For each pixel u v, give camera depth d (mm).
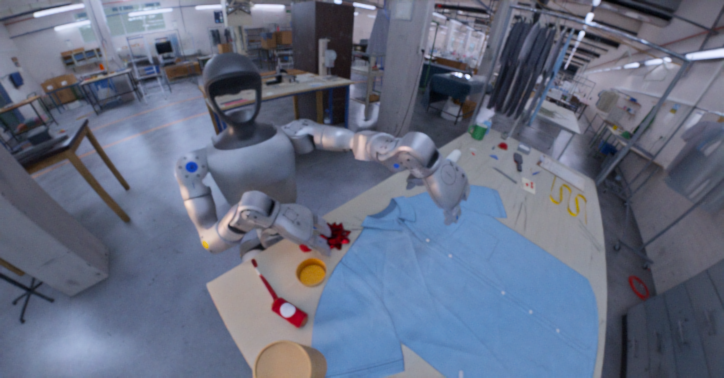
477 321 423
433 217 677
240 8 4247
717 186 787
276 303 390
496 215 713
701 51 1316
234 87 338
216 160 403
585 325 394
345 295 458
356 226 626
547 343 370
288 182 539
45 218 634
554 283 499
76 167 912
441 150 1051
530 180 933
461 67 5539
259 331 371
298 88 1632
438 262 548
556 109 2693
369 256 547
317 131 498
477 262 553
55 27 2922
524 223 694
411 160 317
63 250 705
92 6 2273
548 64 965
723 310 394
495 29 3732
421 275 514
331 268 512
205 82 295
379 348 373
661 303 785
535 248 602
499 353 363
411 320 423
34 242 564
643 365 642
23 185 537
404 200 718
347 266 519
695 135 1013
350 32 2290
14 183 482
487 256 570
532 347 367
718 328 376
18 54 2431
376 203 710
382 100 2665
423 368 346
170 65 4042
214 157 401
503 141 1269
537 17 3310
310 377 218
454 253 572
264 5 7651
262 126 465
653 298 868
